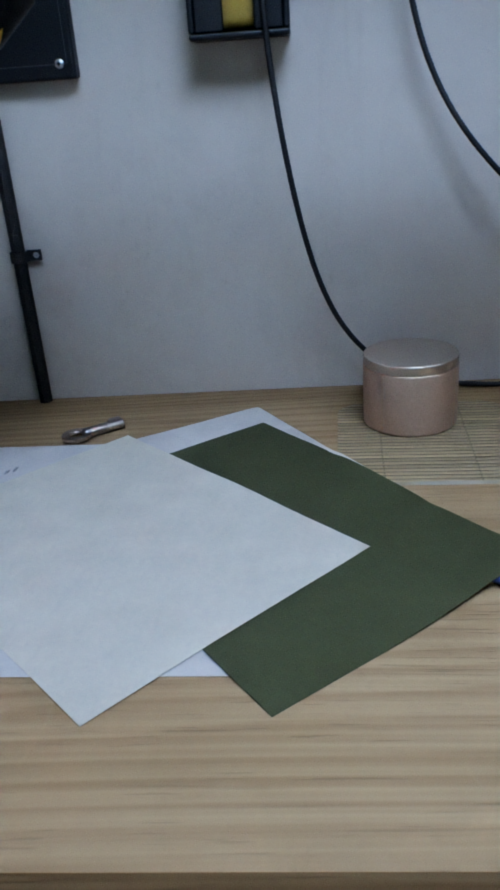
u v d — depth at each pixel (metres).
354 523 0.543
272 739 0.375
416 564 0.493
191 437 0.696
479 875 0.307
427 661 0.417
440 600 0.458
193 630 0.448
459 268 0.738
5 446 0.708
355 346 0.775
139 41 0.671
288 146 0.700
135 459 0.660
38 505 0.597
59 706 0.404
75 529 0.560
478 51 0.662
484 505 0.559
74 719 0.393
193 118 0.694
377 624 0.445
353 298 0.755
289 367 0.787
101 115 0.697
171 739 0.379
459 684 0.400
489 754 0.358
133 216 0.732
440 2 0.648
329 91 0.680
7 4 0.400
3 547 0.546
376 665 0.416
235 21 0.631
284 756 0.365
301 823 0.332
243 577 0.492
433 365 0.637
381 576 0.486
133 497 0.598
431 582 0.474
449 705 0.387
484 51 0.662
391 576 0.485
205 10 0.621
